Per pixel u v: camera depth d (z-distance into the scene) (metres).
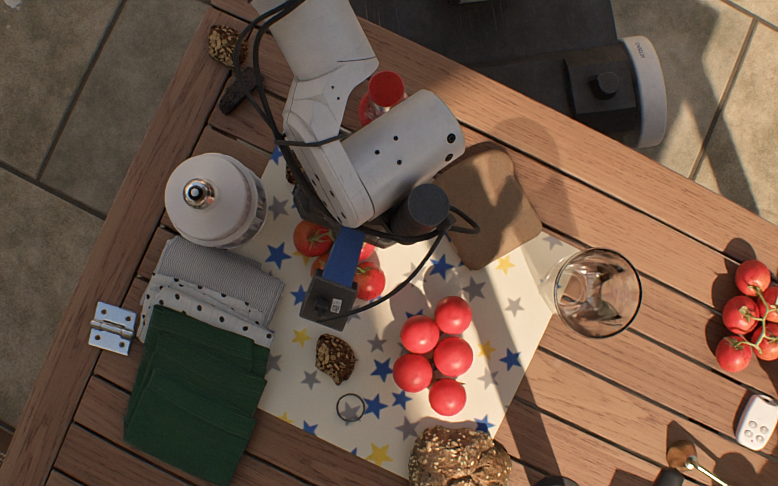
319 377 1.088
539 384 1.089
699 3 1.839
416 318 1.049
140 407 1.069
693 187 1.093
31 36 1.838
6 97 1.835
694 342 1.090
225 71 1.097
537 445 1.087
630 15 1.838
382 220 0.865
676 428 1.087
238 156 1.095
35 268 1.826
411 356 1.049
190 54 1.097
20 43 1.837
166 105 1.096
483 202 1.077
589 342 1.090
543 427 1.088
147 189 1.094
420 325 1.042
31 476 1.086
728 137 1.832
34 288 1.826
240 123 1.096
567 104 1.641
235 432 1.064
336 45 0.744
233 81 1.097
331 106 0.754
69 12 1.839
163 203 1.093
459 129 0.807
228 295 1.063
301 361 1.089
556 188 1.094
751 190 1.830
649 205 1.093
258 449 1.087
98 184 1.830
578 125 1.095
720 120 1.833
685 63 1.836
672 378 1.089
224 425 1.064
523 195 1.078
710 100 1.834
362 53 0.758
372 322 1.090
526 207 1.077
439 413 1.052
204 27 1.098
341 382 1.088
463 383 1.067
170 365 1.063
